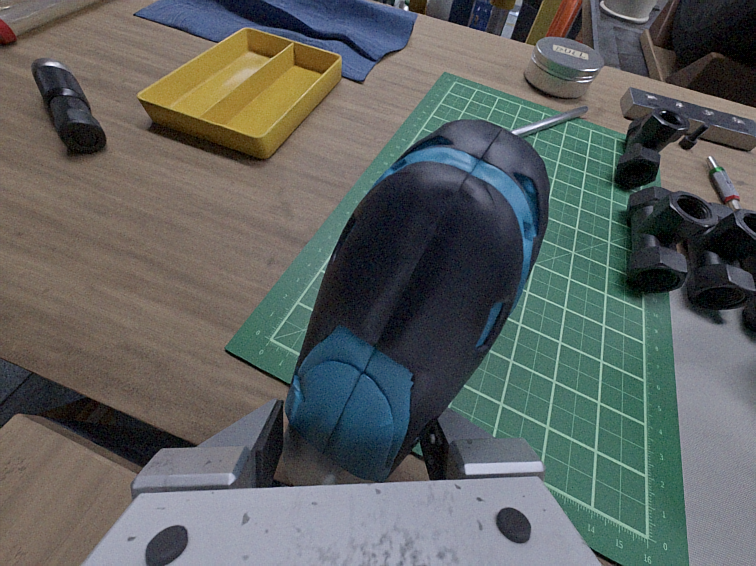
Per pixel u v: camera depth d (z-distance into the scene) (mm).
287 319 173
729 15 438
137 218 201
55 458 143
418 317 58
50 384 898
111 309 168
